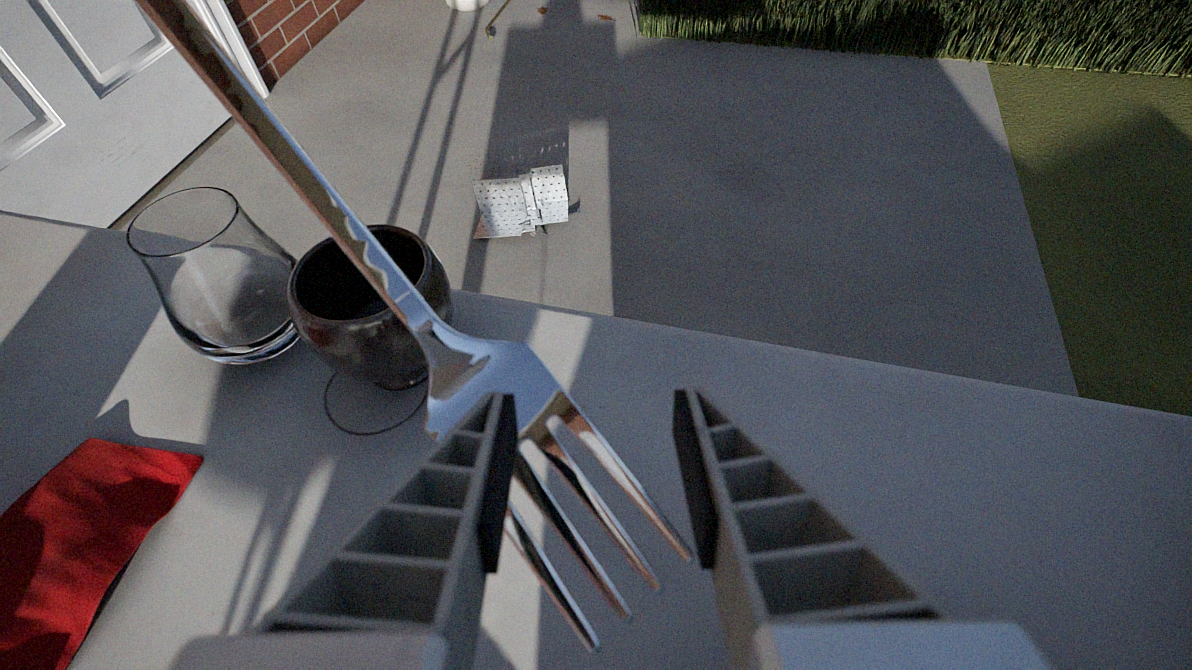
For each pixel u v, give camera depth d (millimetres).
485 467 91
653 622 279
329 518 318
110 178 1542
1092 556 289
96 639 286
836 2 2067
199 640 62
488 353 125
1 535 311
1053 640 268
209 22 1731
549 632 279
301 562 304
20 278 445
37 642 278
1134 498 306
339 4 2254
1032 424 334
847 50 1979
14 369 391
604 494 319
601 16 2216
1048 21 1870
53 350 400
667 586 289
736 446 99
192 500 328
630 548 96
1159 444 323
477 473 89
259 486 331
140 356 393
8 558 306
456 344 123
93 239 468
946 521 302
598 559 298
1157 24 1825
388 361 315
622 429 343
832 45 1963
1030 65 1874
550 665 270
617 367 370
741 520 82
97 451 345
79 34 1419
